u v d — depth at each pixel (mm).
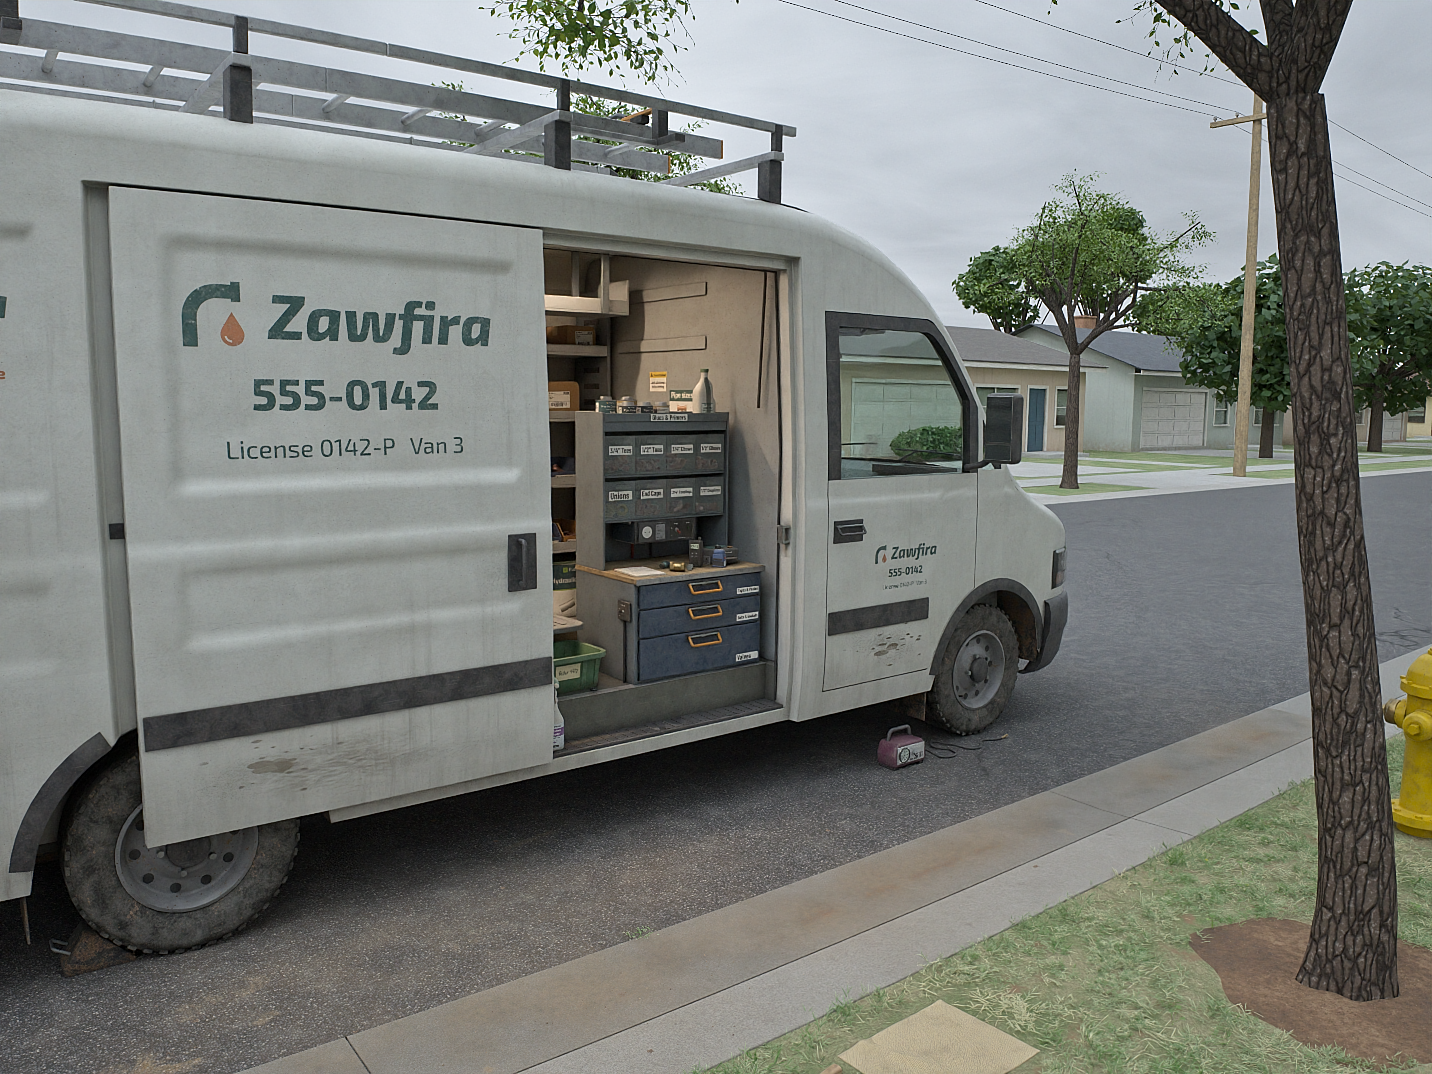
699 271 4987
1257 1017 2922
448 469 3510
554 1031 2873
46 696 2837
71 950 3086
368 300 3323
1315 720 3018
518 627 3709
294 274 3182
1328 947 3024
